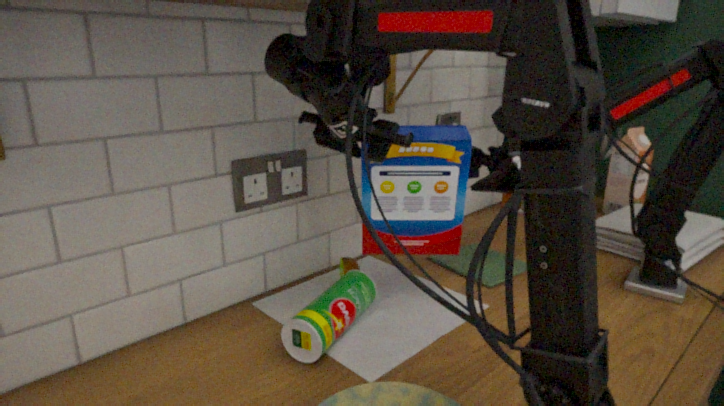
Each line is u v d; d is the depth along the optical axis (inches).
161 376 25.24
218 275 30.99
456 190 29.39
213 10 27.00
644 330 29.58
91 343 26.29
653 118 51.48
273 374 25.42
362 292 29.84
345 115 22.88
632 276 35.46
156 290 28.27
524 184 16.15
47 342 24.72
